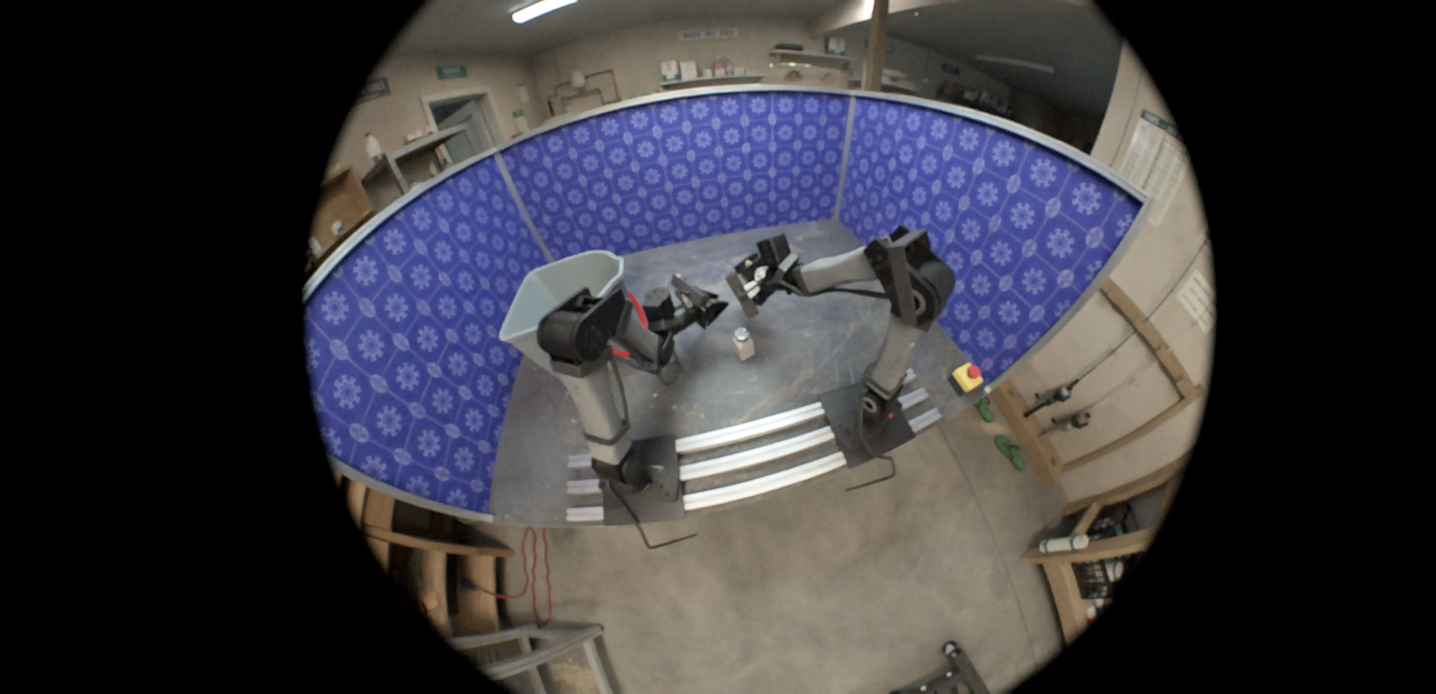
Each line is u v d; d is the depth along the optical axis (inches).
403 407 9.12
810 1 62.82
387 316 8.97
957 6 29.14
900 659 16.29
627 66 87.75
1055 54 33.70
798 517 36.77
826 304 33.76
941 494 36.18
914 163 27.63
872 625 22.00
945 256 27.29
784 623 23.95
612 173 33.39
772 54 98.72
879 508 36.44
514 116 65.80
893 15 47.82
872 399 17.23
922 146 25.34
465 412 16.18
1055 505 27.01
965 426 44.89
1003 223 18.56
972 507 32.97
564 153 28.49
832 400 22.92
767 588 28.38
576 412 23.21
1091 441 24.54
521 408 22.82
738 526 35.94
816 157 40.70
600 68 83.94
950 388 24.05
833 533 34.33
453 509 9.98
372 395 6.31
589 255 26.57
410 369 10.77
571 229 37.12
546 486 17.35
